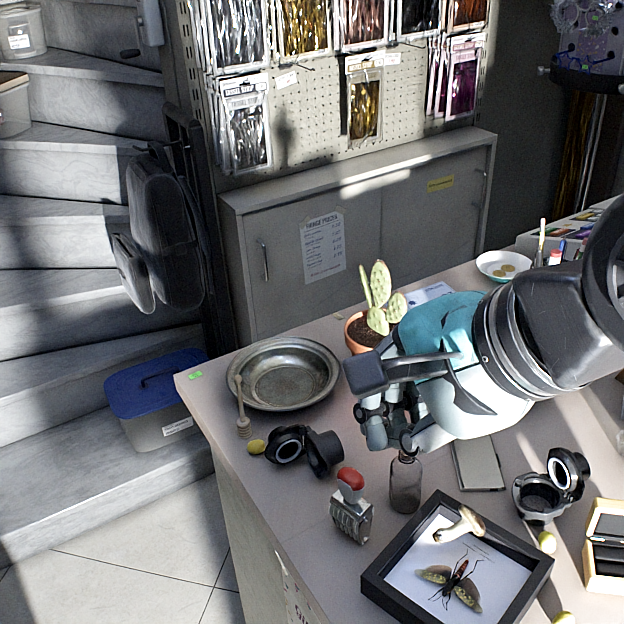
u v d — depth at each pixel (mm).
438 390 319
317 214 1785
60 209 1997
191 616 1611
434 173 1970
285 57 1510
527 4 2073
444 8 1707
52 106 2063
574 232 1208
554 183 2597
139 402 1837
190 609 1628
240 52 1437
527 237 1251
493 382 303
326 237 1842
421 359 279
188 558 1755
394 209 1953
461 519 710
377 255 1987
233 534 1183
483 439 864
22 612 1628
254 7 1406
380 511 781
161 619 1607
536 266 1046
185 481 1955
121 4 1760
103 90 1907
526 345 282
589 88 1801
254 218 1680
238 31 1414
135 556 1767
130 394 1868
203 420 929
